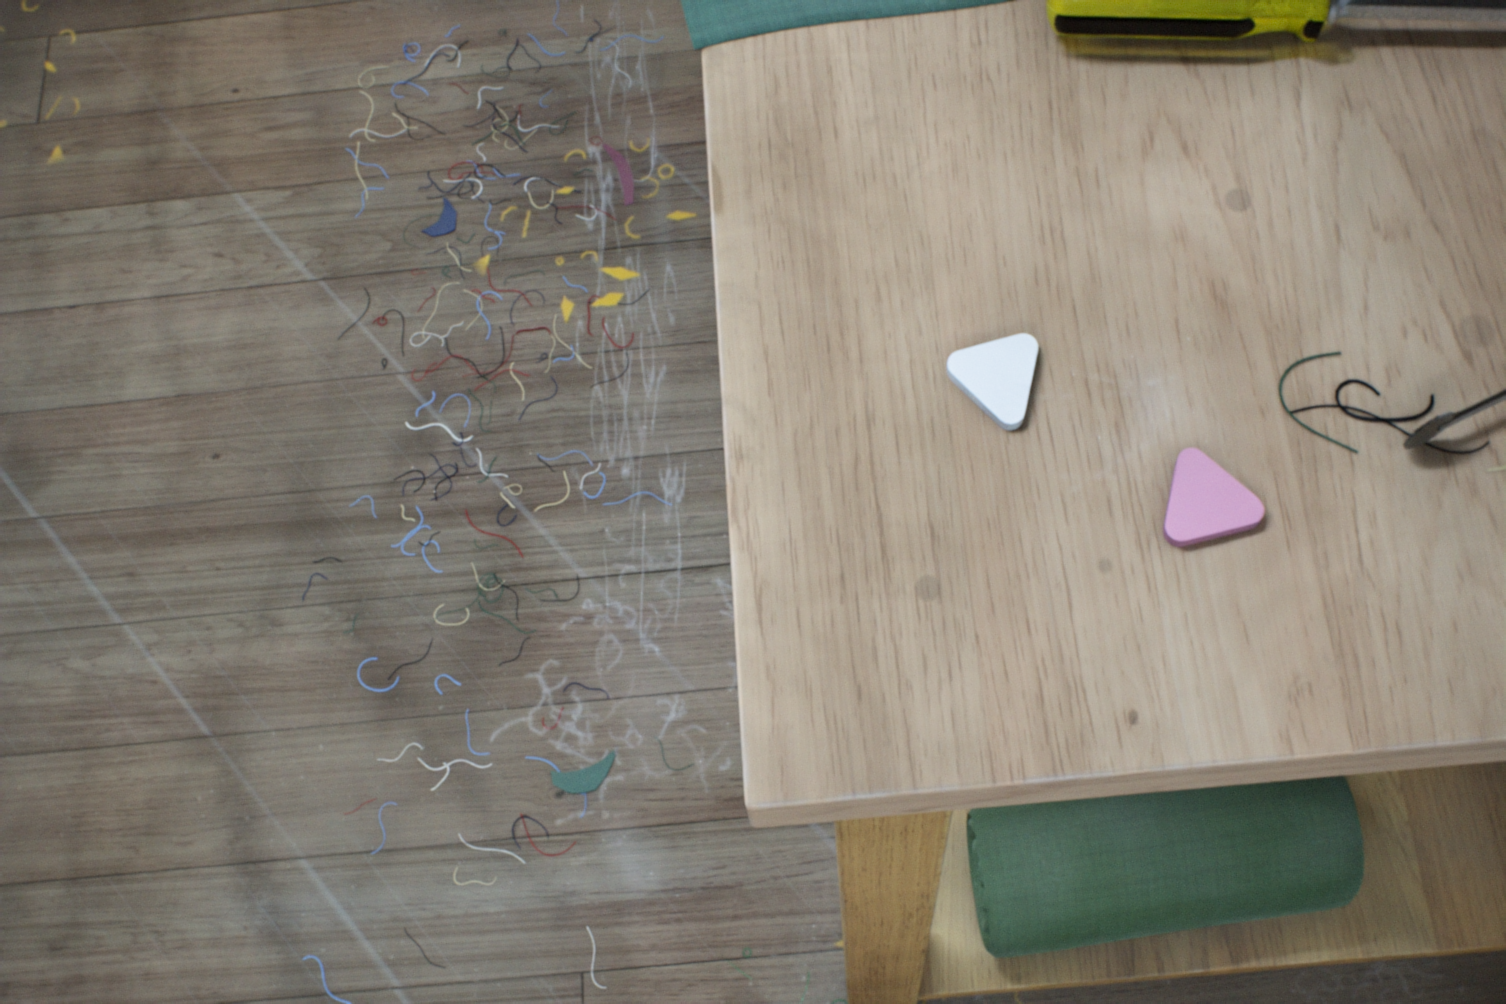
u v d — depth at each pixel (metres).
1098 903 1.148
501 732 1.544
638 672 1.557
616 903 1.473
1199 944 1.224
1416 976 1.397
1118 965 1.223
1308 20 0.652
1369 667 0.568
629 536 1.612
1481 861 1.232
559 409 1.673
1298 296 0.627
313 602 1.611
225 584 1.626
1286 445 0.603
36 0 1.941
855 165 0.665
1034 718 0.571
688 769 1.516
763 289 0.646
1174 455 0.605
